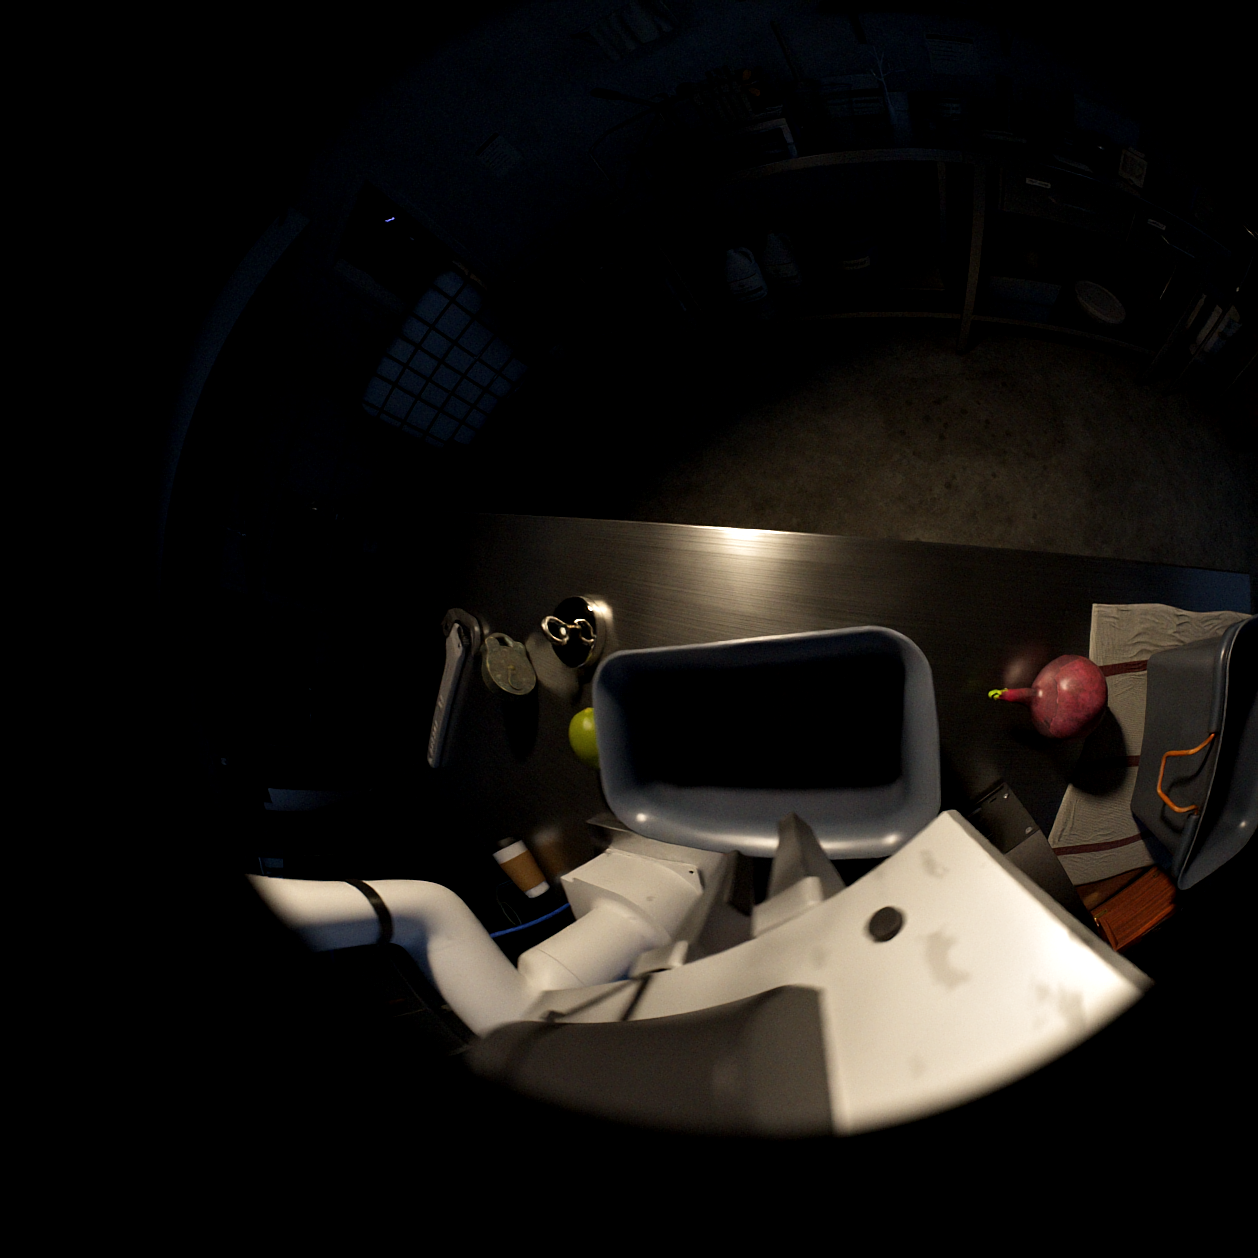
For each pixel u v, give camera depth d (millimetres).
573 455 1806
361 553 3943
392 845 806
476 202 955
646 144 847
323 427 2632
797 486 1289
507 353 1907
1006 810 176
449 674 488
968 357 1160
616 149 855
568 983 98
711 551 370
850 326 1387
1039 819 187
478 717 455
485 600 504
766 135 679
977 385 1124
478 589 519
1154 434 774
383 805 1036
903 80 410
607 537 427
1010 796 188
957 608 273
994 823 173
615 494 1604
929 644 274
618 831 306
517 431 2152
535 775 385
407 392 1536
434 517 2476
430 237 1915
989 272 846
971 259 737
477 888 904
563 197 1084
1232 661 89
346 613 3299
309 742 2136
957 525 1053
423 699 548
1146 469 782
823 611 315
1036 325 882
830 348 1393
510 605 473
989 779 221
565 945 138
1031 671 233
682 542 385
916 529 1101
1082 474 905
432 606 590
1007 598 257
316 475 2659
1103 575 222
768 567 344
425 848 954
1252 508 432
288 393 1842
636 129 761
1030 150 326
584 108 598
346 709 2210
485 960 76
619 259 1318
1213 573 152
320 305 1100
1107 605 214
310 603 2633
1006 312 921
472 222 1083
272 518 1931
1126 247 588
